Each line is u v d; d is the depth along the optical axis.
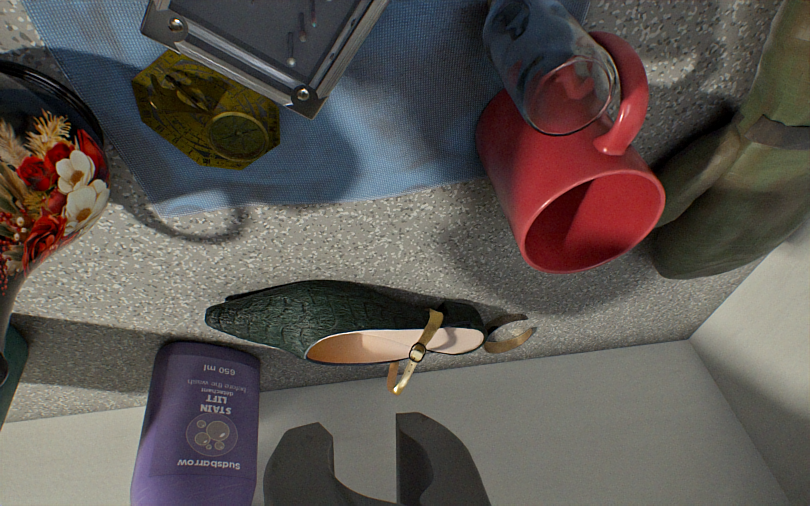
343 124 0.300
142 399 0.512
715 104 0.341
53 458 0.484
